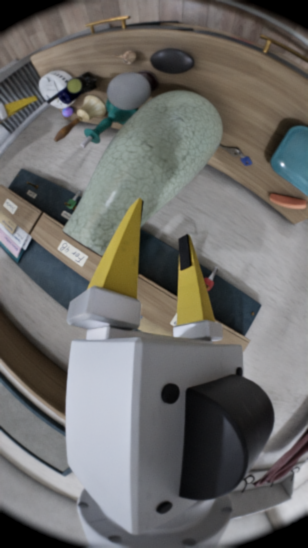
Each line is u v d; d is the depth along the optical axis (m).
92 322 0.054
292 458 0.203
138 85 0.156
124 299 0.059
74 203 0.341
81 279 0.350
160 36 0.075
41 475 0.288
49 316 0.357
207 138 0.169
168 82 0.175
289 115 0.125
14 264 0.369
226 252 0.361
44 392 0.240
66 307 0.346
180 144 0.156
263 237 0.362
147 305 0.304
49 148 0.396
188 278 0.120
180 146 0.157
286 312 0.347
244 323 0.336
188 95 0.142
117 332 0.056
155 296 0.305
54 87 0.194
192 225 0.366
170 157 0.158
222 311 0.340
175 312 0.302
